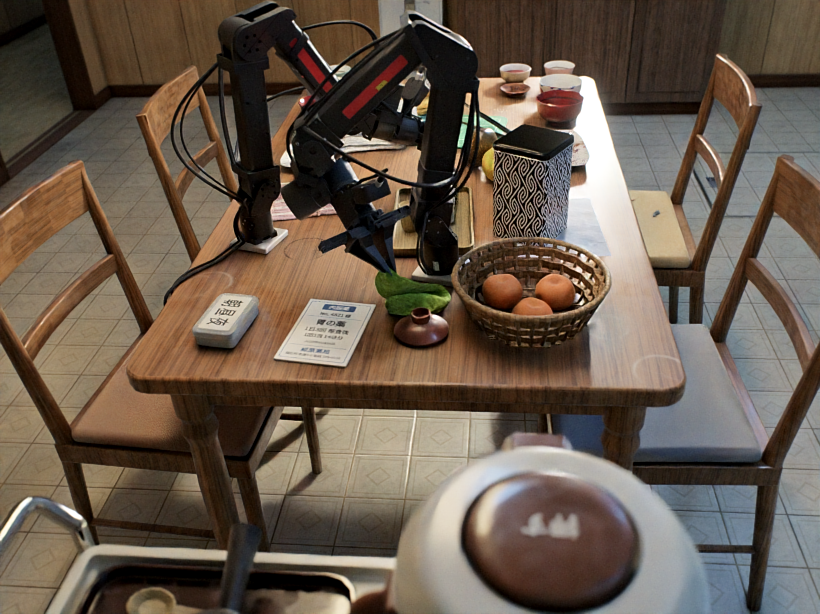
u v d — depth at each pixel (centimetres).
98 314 267.4
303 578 81.2
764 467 138.2
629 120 395.8
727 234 293.6
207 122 221.9
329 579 80.9
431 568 45.7
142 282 284.0
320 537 182.7
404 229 149.9
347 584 79.6
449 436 209.2
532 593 43.0
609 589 43.2
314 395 115.3
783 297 145.0
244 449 144.8
